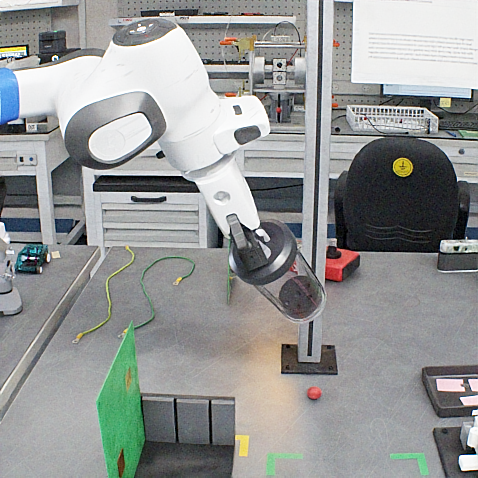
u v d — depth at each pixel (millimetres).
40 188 3352
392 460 949
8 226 3952
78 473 915
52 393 1112
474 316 1386
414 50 1015
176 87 721
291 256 933
